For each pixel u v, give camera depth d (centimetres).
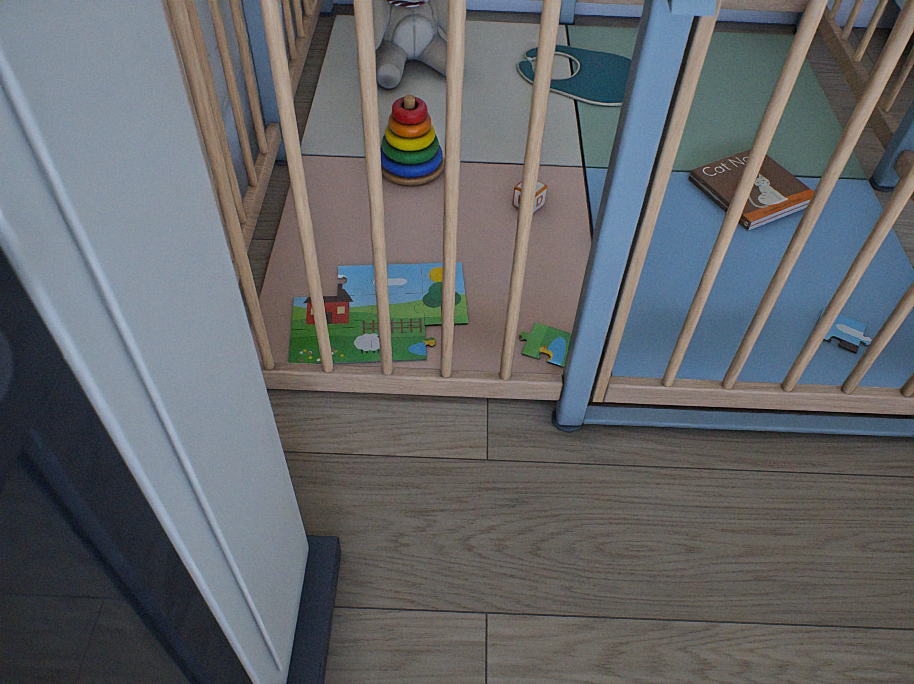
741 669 80.0
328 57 153.4
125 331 33.6
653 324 109.6
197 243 41.9
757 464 96.3
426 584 84.8
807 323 110.7
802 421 98.8
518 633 81.7
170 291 38.3
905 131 124.6
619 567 86.9
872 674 80.1
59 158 27.2
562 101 145.9
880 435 98.7
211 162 69.3
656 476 94.7
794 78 61.5
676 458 96.5
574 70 153.2
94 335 31.5
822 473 95.8
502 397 95.1
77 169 28.5
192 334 41.7
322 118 139.7
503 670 79.2
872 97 62.5
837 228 124.5
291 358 103.0
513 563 86.8
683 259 118.6
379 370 93.1
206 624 49.3
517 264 78.0
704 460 96.4
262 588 60.2
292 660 75.3
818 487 94.4
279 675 70.3
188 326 41.1
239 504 52.6
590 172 132.0
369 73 62.1
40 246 27.1
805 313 112.0
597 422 98.2
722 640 81.9
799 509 92.4
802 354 88.2
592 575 86.1
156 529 40.1
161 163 36.5
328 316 108.1
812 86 152.3
